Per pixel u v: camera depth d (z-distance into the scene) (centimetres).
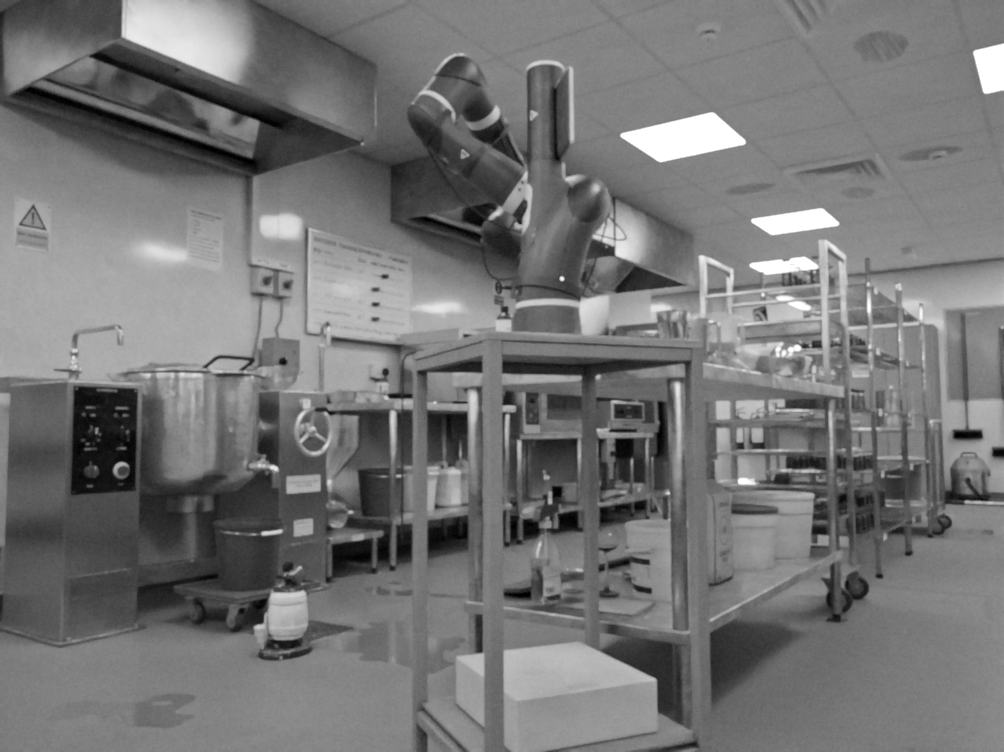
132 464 309.0
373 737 197.0
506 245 216.7
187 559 373.7
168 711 216.4
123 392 307.3
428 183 512.6
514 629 303.6
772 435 957.1
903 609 333.0
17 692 233.1
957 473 813.7
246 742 194.3
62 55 303.4
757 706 217.3
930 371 822.9
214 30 311.4
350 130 369.2
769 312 966.6
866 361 507.1
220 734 199.6
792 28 345.7
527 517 538.1
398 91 415.9
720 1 330.8
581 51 373.6
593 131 473.5
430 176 511.9
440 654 270.1
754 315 377.1
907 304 881.8
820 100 431.0
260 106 398.3
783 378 252.4
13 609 305.1
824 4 331.9
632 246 625.2
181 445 323.0
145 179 389.1
